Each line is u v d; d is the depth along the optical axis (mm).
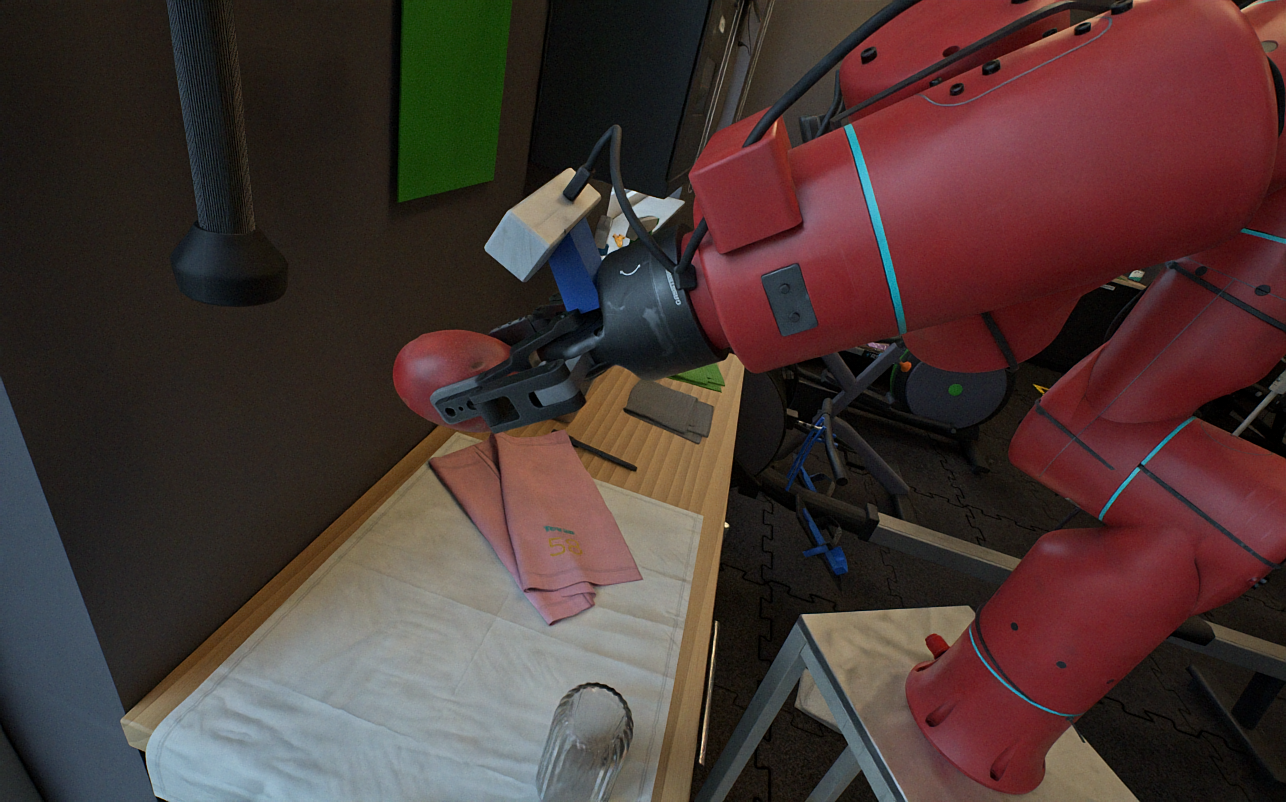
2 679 485
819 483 2683
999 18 248
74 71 293
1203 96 179
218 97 281
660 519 807
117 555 406
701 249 251
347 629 558
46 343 320
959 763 631
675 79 799
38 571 388
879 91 274
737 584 1998
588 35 799
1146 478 485
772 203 223
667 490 869
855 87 285
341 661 530
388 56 515
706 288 268
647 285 274
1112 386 509
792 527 2348
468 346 348
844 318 243
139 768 504
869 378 2423
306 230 485
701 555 764
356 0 459
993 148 203
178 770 446
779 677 810
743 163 217
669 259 265
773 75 5099
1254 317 440
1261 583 452
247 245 319
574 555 691
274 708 483
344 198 518
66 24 284
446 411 326
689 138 926
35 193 293
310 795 436
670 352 285
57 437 341
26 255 298
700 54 779
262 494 537
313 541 640
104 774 530
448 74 597
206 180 298
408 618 584
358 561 628
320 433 595
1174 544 475
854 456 2456
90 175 315
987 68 212
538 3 765
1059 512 2980
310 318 524
